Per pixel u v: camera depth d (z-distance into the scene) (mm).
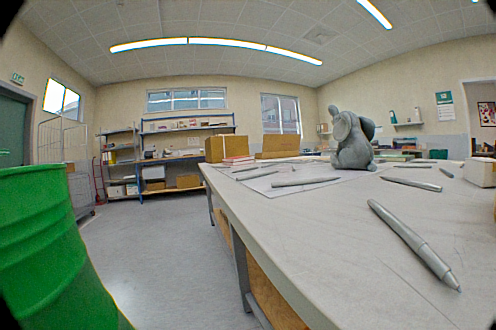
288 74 4068
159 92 3412
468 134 1066
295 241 131
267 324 440
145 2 1015
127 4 894
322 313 55
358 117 492
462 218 68
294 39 2434
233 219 222
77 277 182
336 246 112
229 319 604
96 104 2622
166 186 3358
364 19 1490
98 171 2812
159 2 1120
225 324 568
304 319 69
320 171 518
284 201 248
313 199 243
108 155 2661
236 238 597
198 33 2056
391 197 192
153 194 3436
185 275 960
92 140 2680
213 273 1011
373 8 1133
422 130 2110
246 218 193
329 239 125
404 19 1067
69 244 206
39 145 896
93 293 218
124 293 627
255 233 153
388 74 2565
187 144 3707
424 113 1984
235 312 657
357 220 149
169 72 3190
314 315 60
